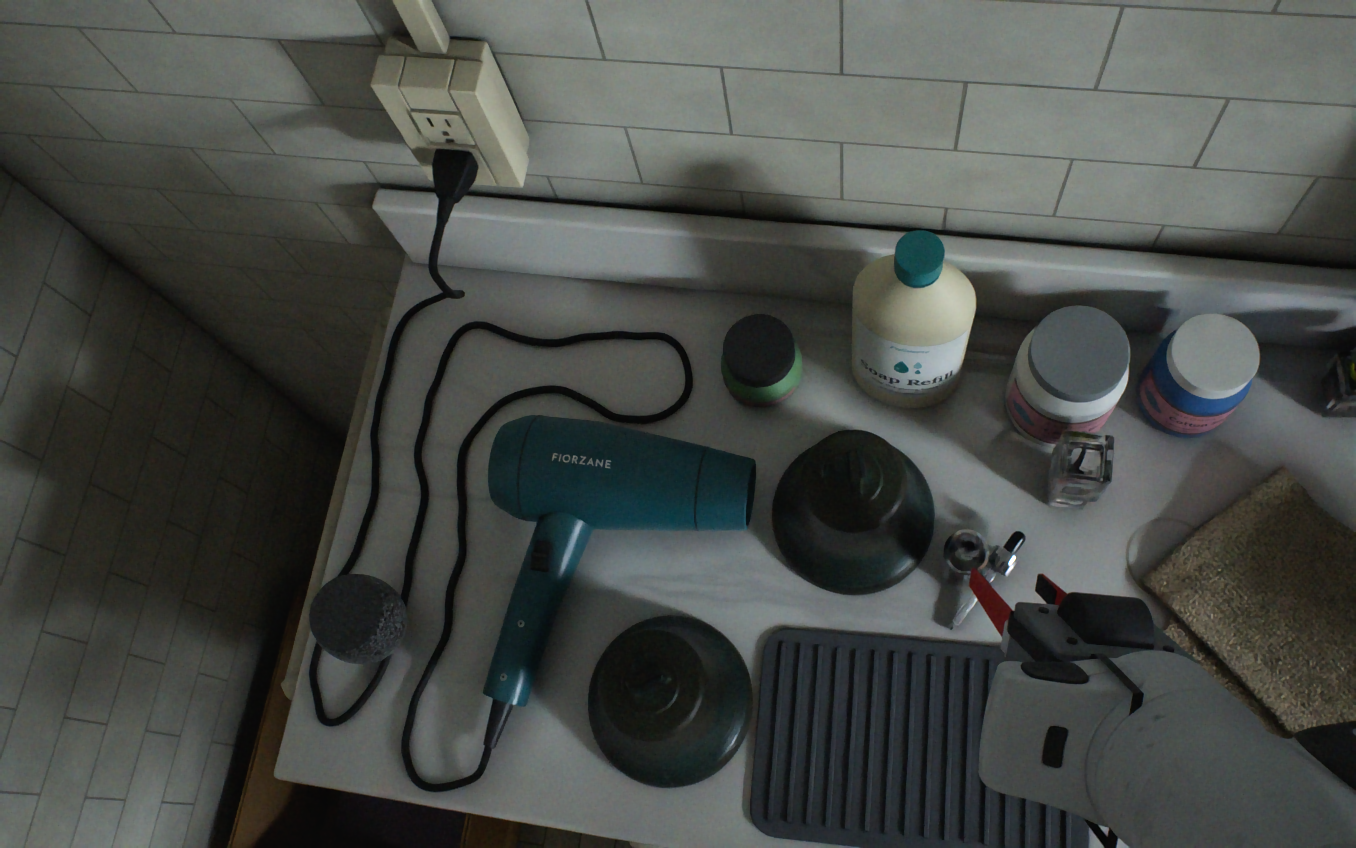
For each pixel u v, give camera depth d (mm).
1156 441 920
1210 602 866
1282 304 868
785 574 923
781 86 757
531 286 1032
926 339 820
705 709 821
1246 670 848
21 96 932
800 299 994
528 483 892
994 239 884
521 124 840
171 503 1369
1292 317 884
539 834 1715
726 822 869
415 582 959
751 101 778
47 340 1141
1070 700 583
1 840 1154
